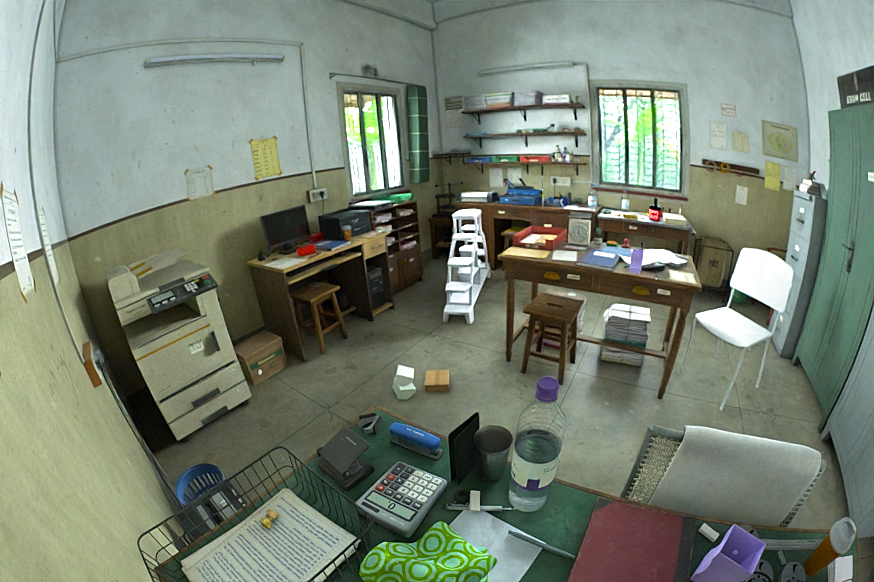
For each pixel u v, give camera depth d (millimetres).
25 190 476
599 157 3396
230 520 530
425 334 2787
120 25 1168
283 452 1654
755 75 1813
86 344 958
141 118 1602
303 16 2378
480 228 3238
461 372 2261
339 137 3110
